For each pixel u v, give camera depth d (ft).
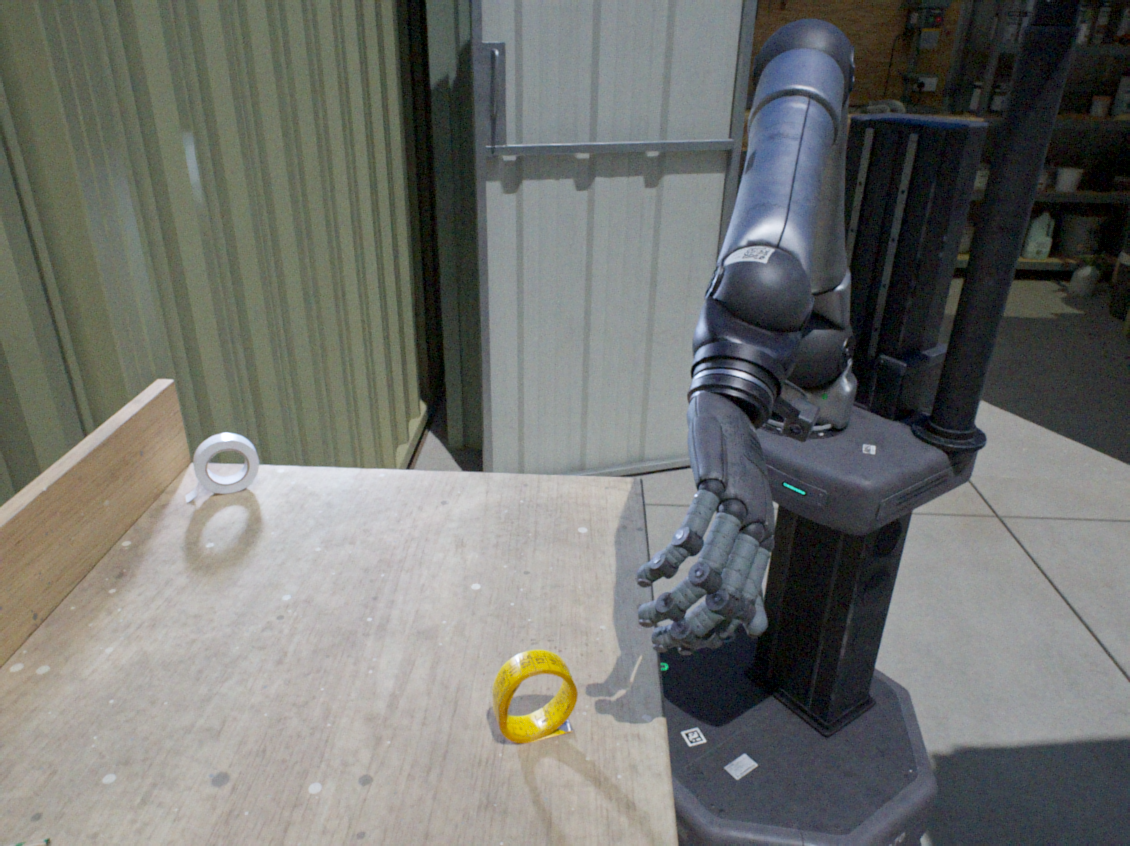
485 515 2.702
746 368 1.832
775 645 4.618
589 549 2.539
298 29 5.163
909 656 6.228
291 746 1.835
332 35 5.755
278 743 1.842
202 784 1.740
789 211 2.076
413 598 2.310
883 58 14.965
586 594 2.339
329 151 6.008
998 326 3.207
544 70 6.647
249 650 2.109
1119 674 6.093
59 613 2.226
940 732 5.562
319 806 1.697
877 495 3.149
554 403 8.015
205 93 4.071
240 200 4.405
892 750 4.364
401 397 8.347
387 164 7.388
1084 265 14.559
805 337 3.313
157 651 2.100
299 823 1.660
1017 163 2.926
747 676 4.837
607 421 8.288
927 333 3.620
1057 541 7.663
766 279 1.910
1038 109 2.839
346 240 6.372
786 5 14.645
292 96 5.243
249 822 1.660
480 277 7.136
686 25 6.843
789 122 2.329
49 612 2.215
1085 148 15.698
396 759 1.808
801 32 2.590
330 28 5.731
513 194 7.049
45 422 2.866
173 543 2.529
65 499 2.268
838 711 4.468
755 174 2.226
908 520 4.100
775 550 4.436
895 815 4.022
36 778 1.746
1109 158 15.790
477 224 6.942
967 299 3.192
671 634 1.651
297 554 2.488
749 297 1.918
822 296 3.223
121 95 3.350
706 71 7.063
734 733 4.450
